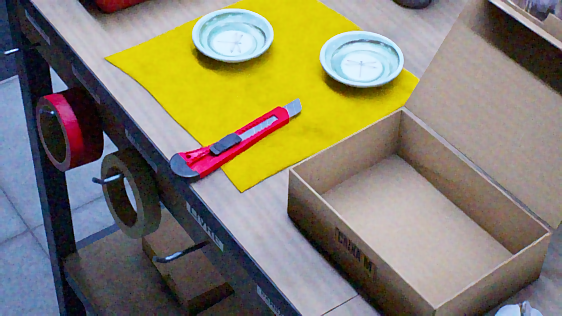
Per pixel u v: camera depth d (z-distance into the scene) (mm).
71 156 1384
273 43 1338
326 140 1210
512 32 1080
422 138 1139
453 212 1126
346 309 1040
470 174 1093
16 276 2200
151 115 1246
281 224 1121
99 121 1396
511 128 1067
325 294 1054
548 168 1035
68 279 1962
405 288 987
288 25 1364
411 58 1315
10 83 2641
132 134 1257
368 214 1126
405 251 1088
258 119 1224
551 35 1048
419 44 1335
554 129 1036
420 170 1165
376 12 1383
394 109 1246
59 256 1943
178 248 1902
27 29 1539
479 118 1092
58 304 2075
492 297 1020
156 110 1252
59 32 1361
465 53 1112
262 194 1153
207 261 1880
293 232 1113
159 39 1346
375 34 1312
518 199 1052
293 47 1332
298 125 1229
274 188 1159
